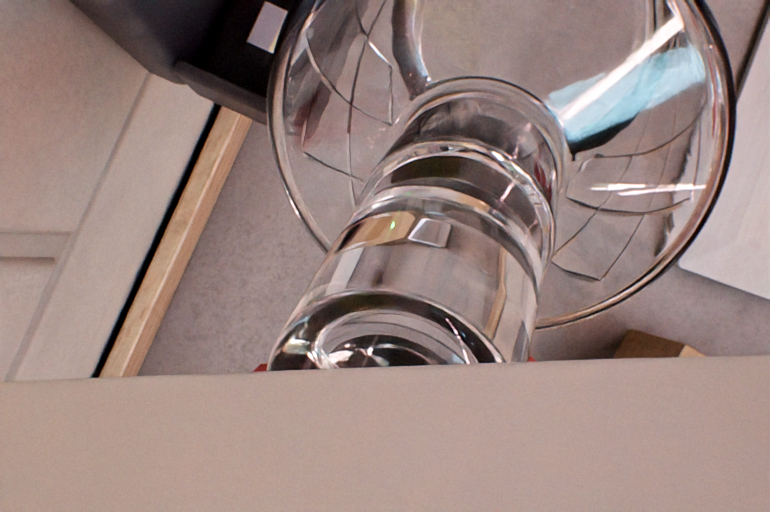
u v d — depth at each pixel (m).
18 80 0.292
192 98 0.539
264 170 0.658
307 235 0.660
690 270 0.660
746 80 0.657
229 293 0.660
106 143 0.411
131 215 0.520
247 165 0.657
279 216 0.659
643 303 0.669
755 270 0.658
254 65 0.386
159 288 0.598
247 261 0.659
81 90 0.351
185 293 0.659
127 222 0.518
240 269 0.659
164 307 0.641
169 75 0.371
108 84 0.378
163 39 0.321
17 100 0.298
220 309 0.660
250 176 0.657
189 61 0.369
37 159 0.338
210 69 0.385
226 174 0.647
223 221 0.658
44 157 0.344
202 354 0.660
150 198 0.547
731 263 0.657
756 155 0.654
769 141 0.653
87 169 0.401
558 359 0.669
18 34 0.277
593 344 0.669
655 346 0.602
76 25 0.318
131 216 0.521
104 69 0.365
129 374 0.624
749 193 0.653
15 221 0.344
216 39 0.385
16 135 0.309
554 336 0.668
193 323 0.659
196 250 0.658
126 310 0.625
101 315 0.558
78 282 0.473
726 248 0.655
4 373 0.419
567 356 0.669
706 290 0.671
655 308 0.670
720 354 0.672
